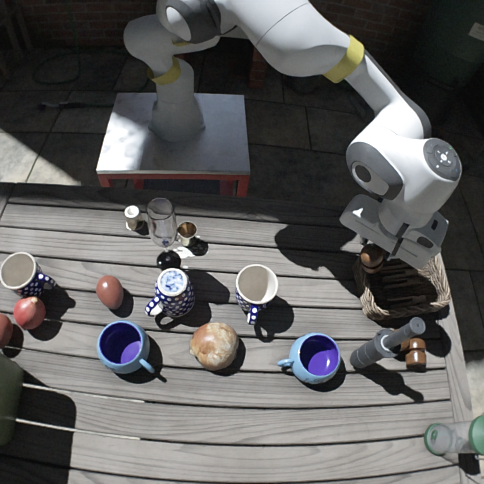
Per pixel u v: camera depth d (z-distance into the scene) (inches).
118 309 29.59
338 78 21.28
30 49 94.80
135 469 23.19
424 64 84.10
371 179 20.76
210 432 25.34
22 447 22.58
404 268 34.79
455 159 18.07
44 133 77.46
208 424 25.64
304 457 24.94
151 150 41.15
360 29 93.43
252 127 84.91
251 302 27.38
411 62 89.44
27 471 21.71
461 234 75.50
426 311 32.01
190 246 33.59
